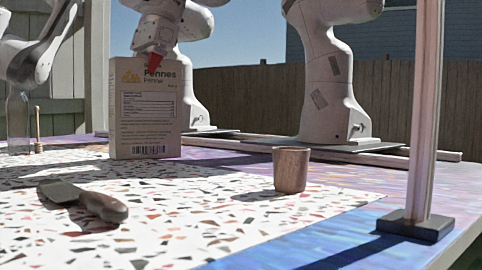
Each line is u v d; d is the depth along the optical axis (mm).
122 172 684
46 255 305
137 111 823
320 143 970
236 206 472
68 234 357
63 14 821
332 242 361
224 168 754
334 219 434
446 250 353
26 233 355
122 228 380
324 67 947
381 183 645
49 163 782
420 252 339
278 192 551
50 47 810
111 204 379
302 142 1001
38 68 785
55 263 291
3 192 520
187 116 1311
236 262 311
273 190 563
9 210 431
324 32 969
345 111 961
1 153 953
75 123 2564
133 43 851
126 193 527
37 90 2328
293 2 960
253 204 483
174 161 833
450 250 365
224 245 342
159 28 786
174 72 849
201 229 384
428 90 363
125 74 795
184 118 1309
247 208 464
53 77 2391
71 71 2476
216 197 515
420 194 384
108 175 655
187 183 599
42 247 322
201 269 296
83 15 2421
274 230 386
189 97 1325
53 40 813
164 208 456
